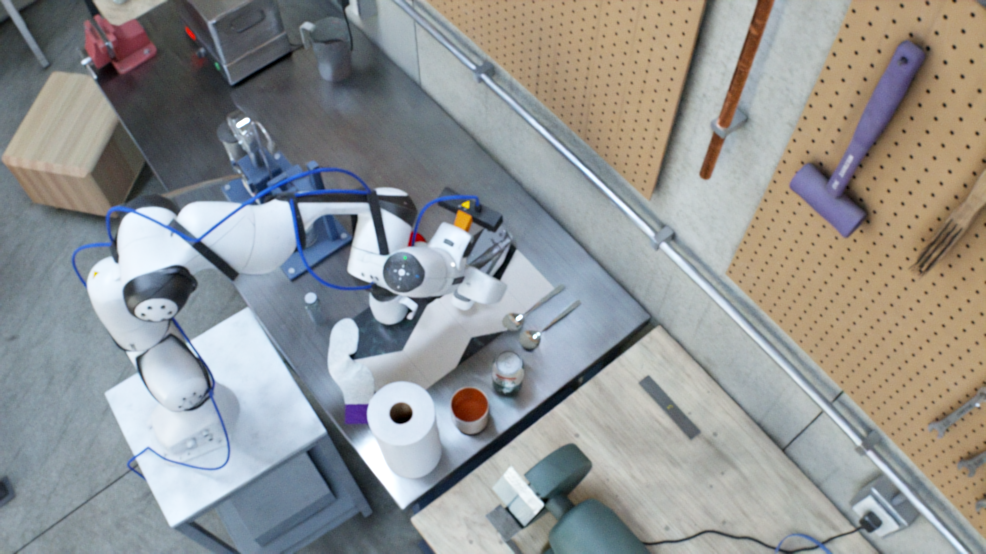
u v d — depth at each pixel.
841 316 1.270
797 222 1.232
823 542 1.628
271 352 1.909
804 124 1.095
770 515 1.664
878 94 0.910
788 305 1.377
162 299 1.217
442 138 2.112
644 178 1.522
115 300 1.280
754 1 1.065
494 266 1.875
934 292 1.062
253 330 1.934
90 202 2.845
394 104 2.165
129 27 2.219
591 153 1.678
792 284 1.333
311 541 2.393
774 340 1.522
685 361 1.829
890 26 0.875
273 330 1.854
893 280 1.121
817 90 1.036
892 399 1.274
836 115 1.034
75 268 1.431
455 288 1.523
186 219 1.228
